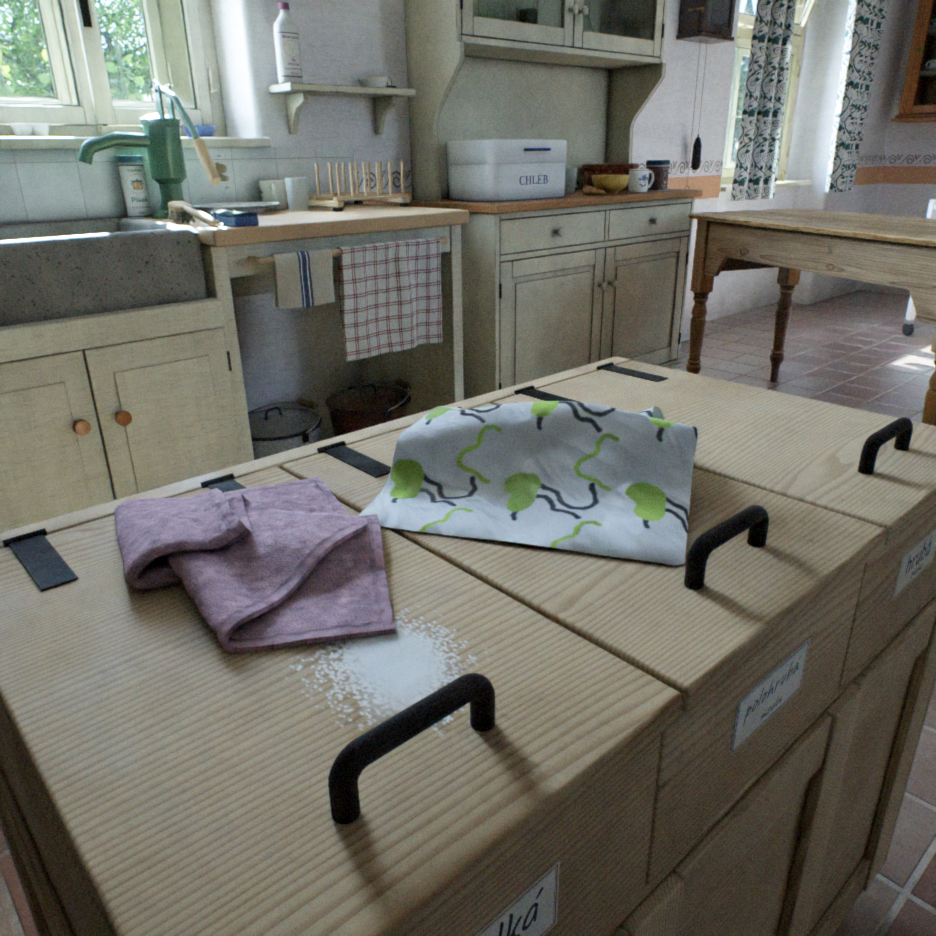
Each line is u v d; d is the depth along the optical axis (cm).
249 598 51.3
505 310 262.4
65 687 44.8
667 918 51.9
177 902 31.7
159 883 32.5
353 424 240.5
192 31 231.7
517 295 264.6
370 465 75.8
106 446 172.6
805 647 59.4
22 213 197.7
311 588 53.7
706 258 312.3
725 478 71.8
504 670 45.6
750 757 58.0
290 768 38.6
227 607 49.8
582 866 43.4
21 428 159.2
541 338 279.3
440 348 244.3
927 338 427.8
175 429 182.0
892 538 63.3
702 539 53.2
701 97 380.6
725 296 488.1
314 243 196.8
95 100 218.1
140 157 206.6
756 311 507.2
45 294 158.4
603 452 67.5
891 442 79.9
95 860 33.7
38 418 160.9
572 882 43.1
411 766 38.5
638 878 49.6
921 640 83.0
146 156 214.1
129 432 174.7
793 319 481.4
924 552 76.5
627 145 332.9
